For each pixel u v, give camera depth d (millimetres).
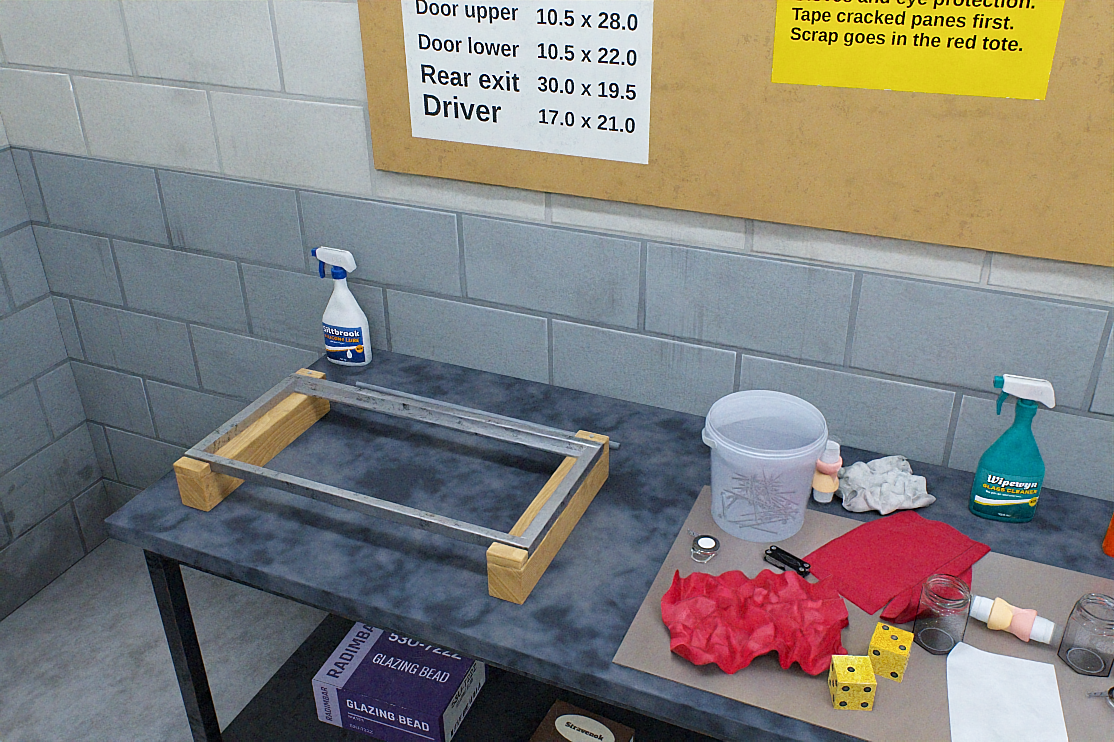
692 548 1680
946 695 1408
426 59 1942
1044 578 1617
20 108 2480
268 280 2403
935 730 1355
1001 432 1833
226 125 2242
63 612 2830
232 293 2472
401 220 2164
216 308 2518
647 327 2035
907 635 1440
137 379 2770
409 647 2225
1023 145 1584
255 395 2604
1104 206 1577
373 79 2010
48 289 2741
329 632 2437
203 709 2043
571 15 1786
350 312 2214
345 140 2131
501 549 1564
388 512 1655
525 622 1551
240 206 2333
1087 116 1530
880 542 1698
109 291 2654
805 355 1923
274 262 2369
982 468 1723
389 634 2261
